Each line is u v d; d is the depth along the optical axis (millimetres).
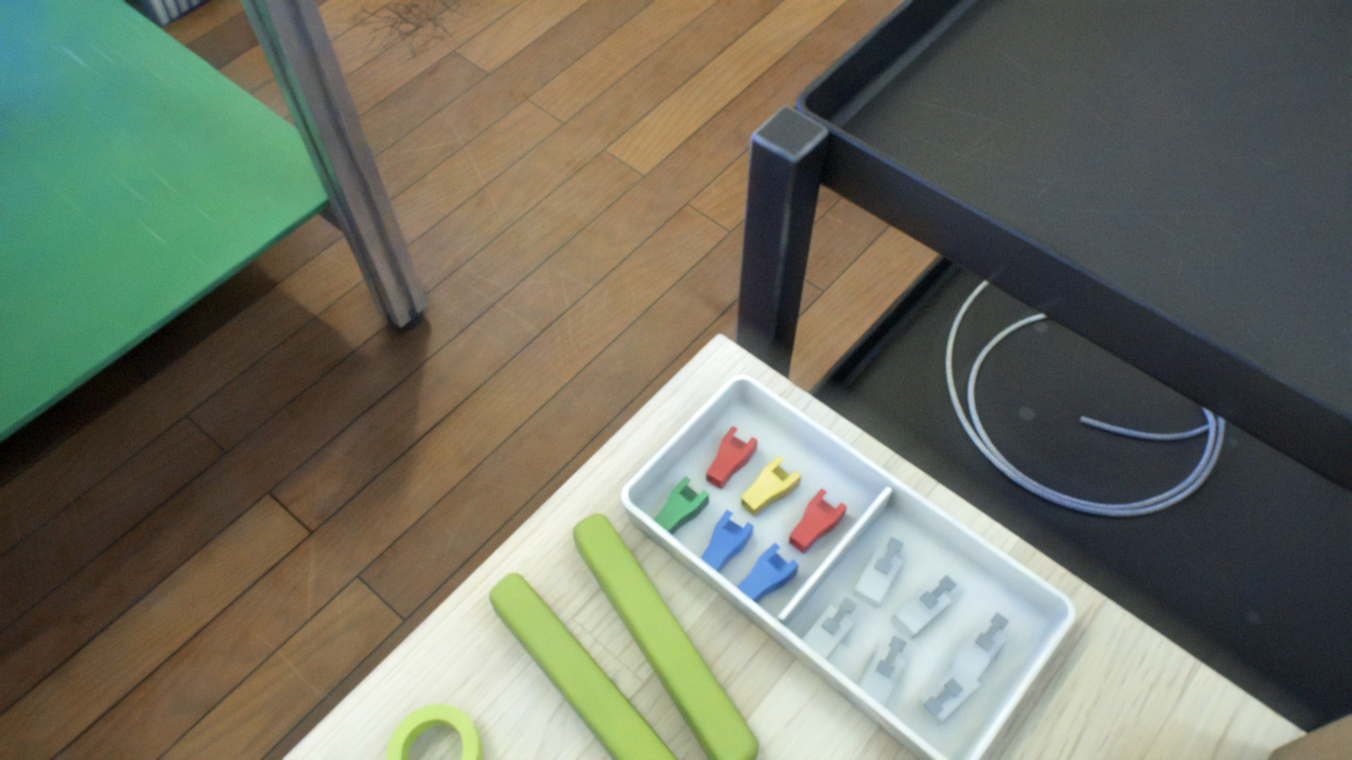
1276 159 482
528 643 398
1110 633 416
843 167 461
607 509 447
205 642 1183
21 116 1297
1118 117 498
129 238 1192
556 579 431
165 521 1264
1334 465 389
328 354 1391
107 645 1184
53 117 1296
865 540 434
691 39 1715
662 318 1415
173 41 1368
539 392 1354
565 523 444
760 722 399
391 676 411
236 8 1767
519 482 1284
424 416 1337
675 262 1467
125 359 1391
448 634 419
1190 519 754
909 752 393
